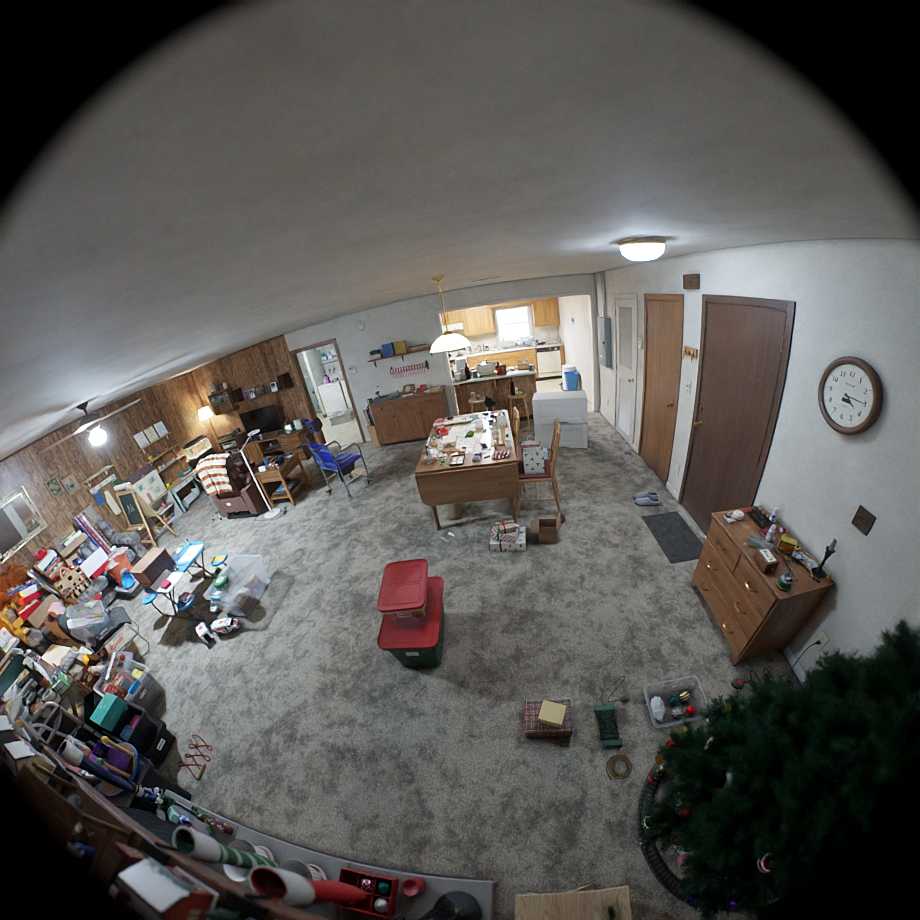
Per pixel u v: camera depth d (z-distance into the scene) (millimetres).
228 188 368
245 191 401
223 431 6415
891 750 238
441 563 3044
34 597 2176
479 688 1933
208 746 1636
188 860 349
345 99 252
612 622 2152
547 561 2819
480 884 782
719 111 258
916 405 641
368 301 3669
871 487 932
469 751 1587
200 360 4057
